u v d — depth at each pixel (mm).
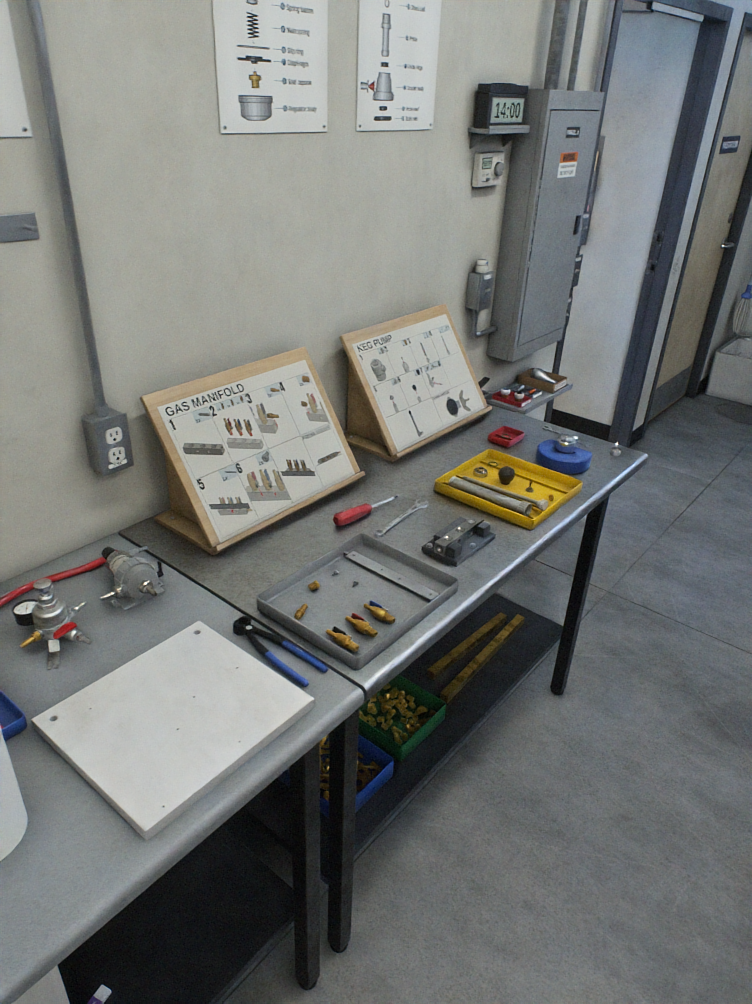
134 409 1464
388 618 1288
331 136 1617
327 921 1734
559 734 2266
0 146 1112
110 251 1307
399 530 1580
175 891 1528
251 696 1110
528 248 2265
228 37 1339
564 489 1767
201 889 1533
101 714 1068
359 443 1933
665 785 2113
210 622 1288
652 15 3308
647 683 2478
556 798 2059
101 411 1370
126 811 929
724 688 2472
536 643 2258
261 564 1449
